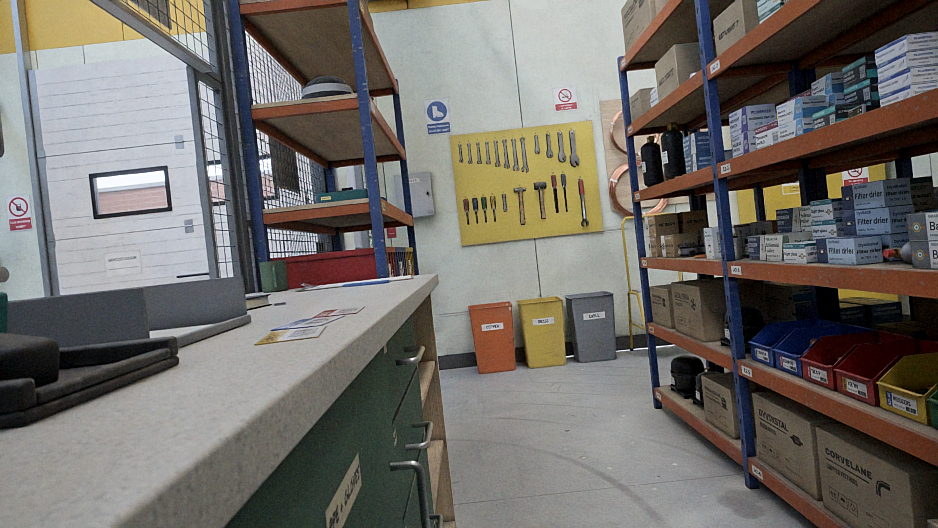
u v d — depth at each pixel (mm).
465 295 4855
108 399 351
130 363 398
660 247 2978
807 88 2103
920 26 1860
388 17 4836
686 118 3016
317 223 2707
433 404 1888
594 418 3135
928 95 1136
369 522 541
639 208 3169
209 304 783
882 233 1503
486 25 4833
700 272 2360
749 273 1945
